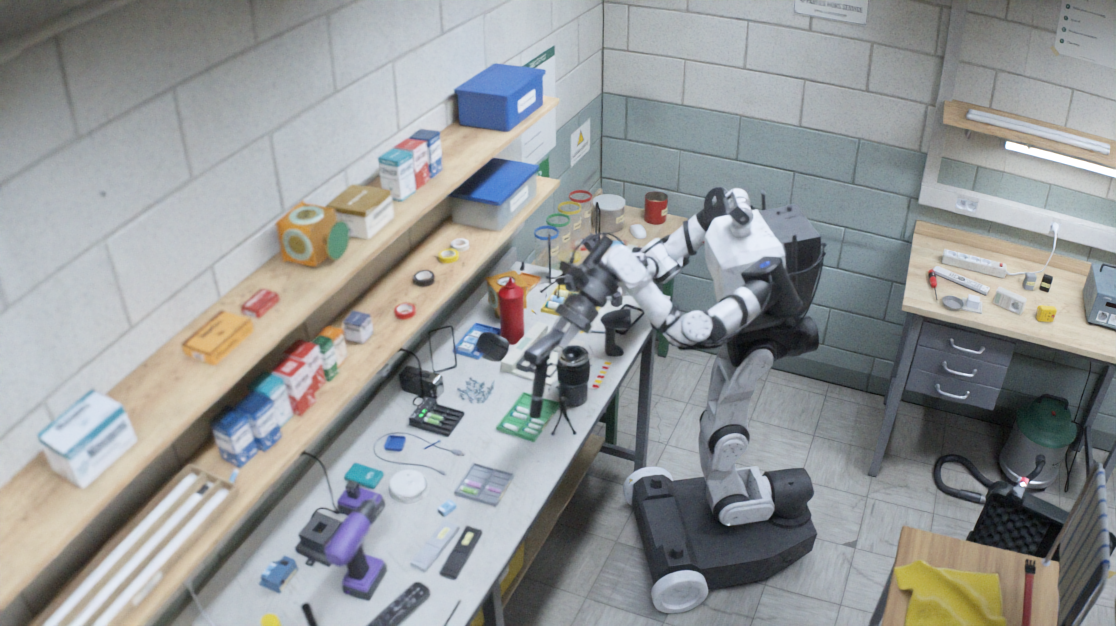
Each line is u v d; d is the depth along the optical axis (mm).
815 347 2695
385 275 2471
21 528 1260
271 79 1827
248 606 1978
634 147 3855
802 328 2638
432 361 2719
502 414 2584
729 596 3080
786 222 2484
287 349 1994
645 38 3546
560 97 3356
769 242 2413
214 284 1823
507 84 2561
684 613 3024
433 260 2536
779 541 3080
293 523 2214
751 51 3387
